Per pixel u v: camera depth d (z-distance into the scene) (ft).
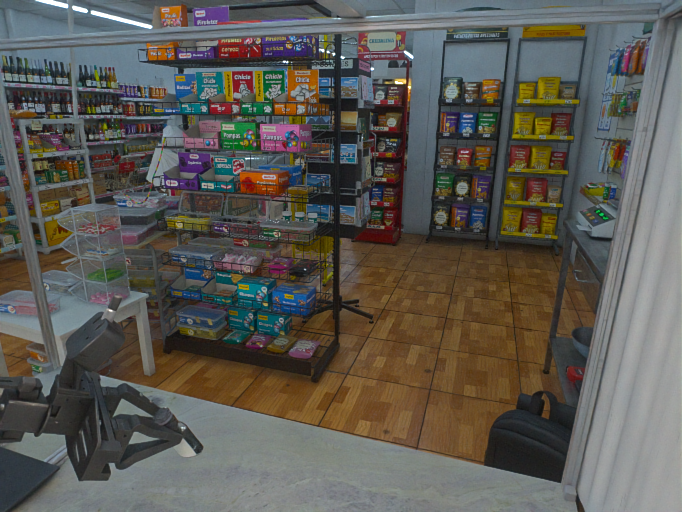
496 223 16.430
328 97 8.241
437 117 15.983
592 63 14.106
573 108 14.626
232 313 8.788
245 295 7.782
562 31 13.962
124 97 23.377
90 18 20.268
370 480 2.721
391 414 6.945
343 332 9.539
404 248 15.576
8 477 2.583
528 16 2.032
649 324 1.864
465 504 2.557
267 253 8.099
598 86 13.037
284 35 2.434
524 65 14.694
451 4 14.817
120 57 24.313
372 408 7.082
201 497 2.582
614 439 2.154
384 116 15.584
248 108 6.733
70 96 20.428
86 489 2.620
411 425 6.702
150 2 17.268
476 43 14.930
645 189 2.066
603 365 2.411
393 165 15.344
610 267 2.214
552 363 8.426
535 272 13.343
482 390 7.576
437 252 15.170
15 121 13.067
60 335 6.099
